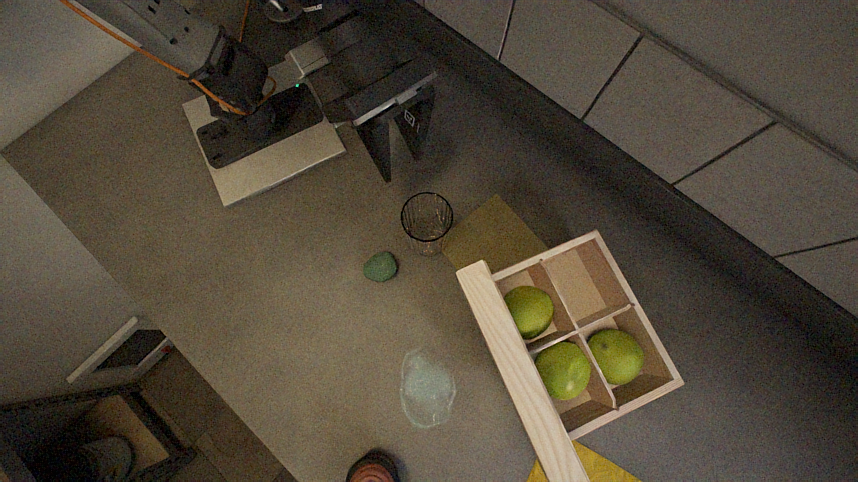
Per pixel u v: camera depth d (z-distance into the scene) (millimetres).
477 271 280
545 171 565
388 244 532
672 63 361
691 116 389
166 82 603
